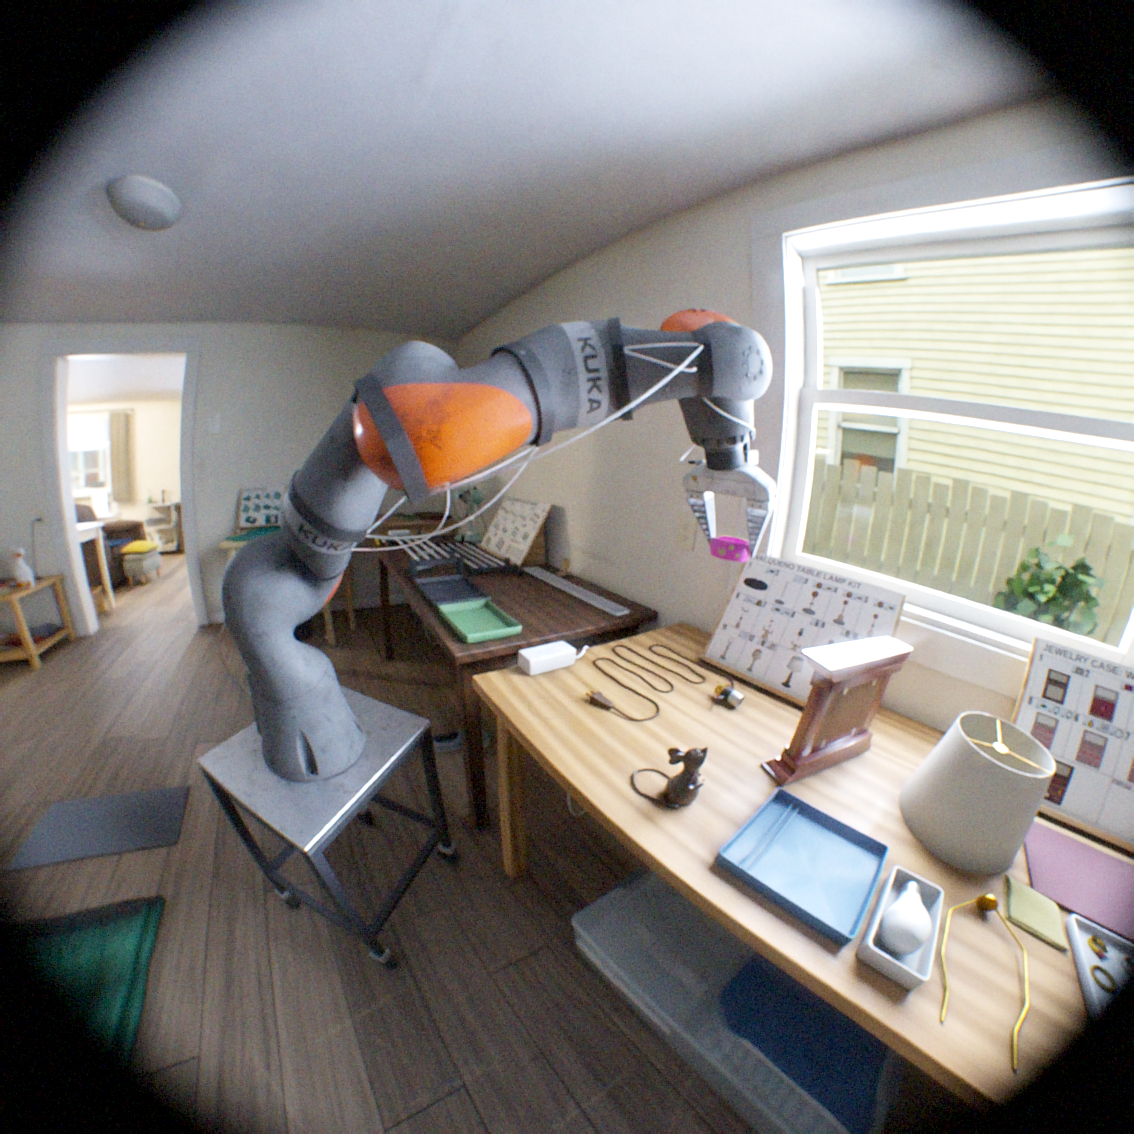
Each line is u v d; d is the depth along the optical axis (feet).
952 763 1.044
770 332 2.713
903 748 1.705
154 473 10.144
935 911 0.640
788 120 1.479
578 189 2.968
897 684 2.185
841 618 2.332
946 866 0.839
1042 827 0.786
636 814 1.433
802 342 2.792
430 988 1.627
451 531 8.878
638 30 0.988
